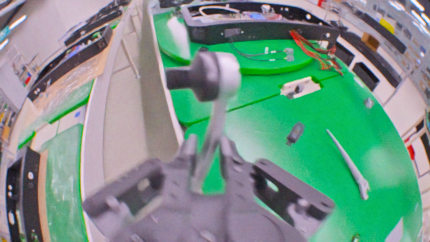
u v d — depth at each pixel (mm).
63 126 1454
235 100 480
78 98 548
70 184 322
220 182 343
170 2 1059
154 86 1706
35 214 195
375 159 319
